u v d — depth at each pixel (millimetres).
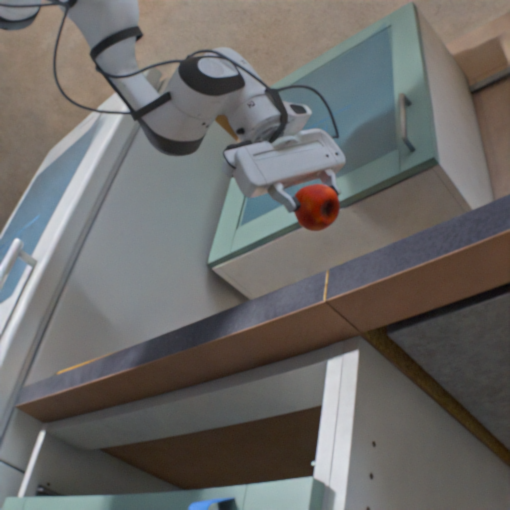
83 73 2184
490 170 1344
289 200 855
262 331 567
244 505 481
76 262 1123
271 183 851
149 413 733
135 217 1285
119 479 959
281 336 569
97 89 2238
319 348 574
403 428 548
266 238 1262
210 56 871
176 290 1302
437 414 617
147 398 736
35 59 2157
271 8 1854
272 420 727
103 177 1252
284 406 648
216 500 484
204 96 850
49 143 2510
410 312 505
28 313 996
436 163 1023
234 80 872
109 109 1510
